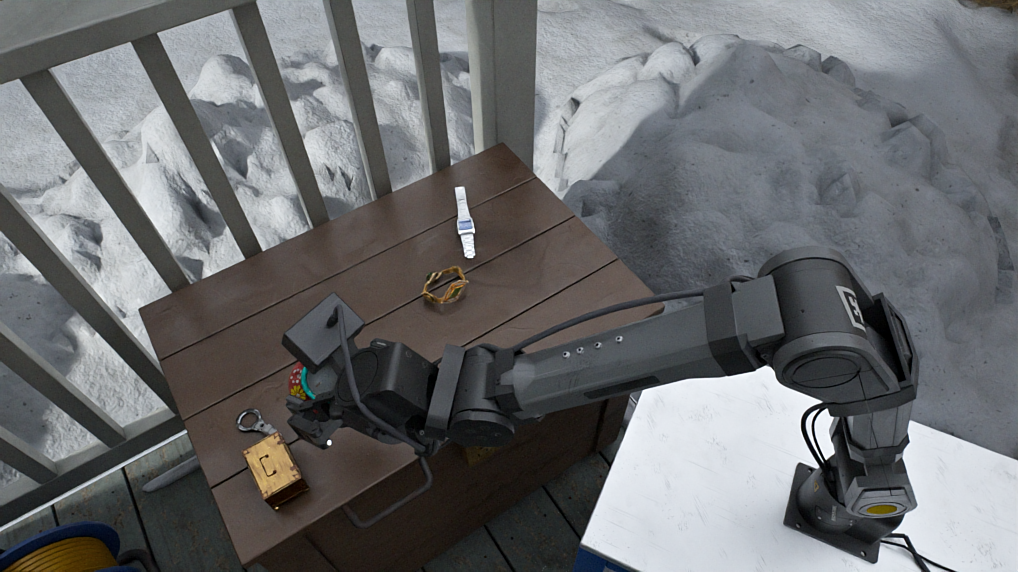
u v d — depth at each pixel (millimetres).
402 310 979
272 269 1027
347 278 1015
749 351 447
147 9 726
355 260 1037
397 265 1030
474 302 987
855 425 537
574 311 976
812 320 418
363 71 988
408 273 1020
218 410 883
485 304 984
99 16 710
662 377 482
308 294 998
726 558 707
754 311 445
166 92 840
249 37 853
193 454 1388
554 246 1051
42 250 888
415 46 1032
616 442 1398
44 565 1014
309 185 1077
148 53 795
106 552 1107
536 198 1115
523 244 1054
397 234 1069
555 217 1088
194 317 974
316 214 1129
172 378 913
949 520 729
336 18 905
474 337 950
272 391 900
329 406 710
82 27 702
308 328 629
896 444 543
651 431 796
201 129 902
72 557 1042
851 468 626
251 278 1017
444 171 1155
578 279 1012
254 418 876
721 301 464
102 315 1017
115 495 1336
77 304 977
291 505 806
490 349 572
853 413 466
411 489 939
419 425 598
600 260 1033
